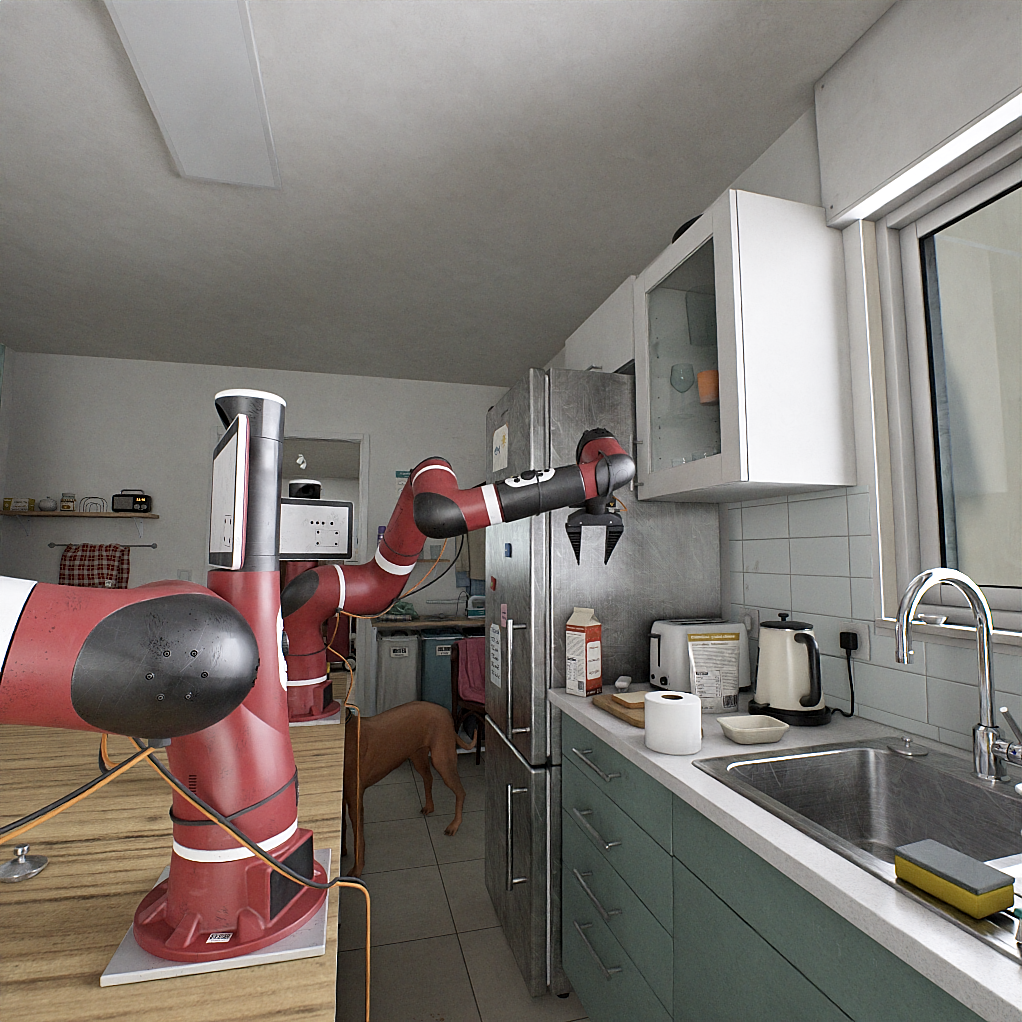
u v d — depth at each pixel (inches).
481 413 161.14
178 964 21.81
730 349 51.97
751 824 31.60
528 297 106.17
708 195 75.26
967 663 43.03
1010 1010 18.19
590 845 55.65
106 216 79.32
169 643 17.43
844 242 55.38
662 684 61.27
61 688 15.73
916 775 40.35
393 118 61.85
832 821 42.16
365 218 80.79
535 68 55.29
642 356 68.20
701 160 68.43
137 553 136.04
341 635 245.32
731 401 51.71
